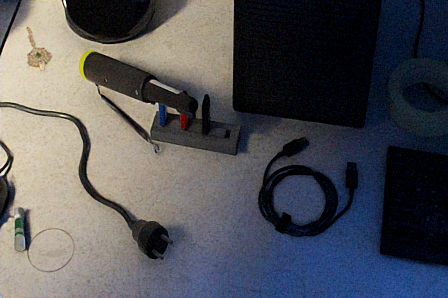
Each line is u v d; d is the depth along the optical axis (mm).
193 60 1250
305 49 1087
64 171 1114
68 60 1249
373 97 1206
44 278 1009
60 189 1095
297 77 1118
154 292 999
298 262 1028
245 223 1064
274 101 1148
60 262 1024
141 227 1019
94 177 1108
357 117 1143
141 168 1119
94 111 1183
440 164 1092
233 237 1050
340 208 1080
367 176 1114
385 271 1020
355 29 1055
